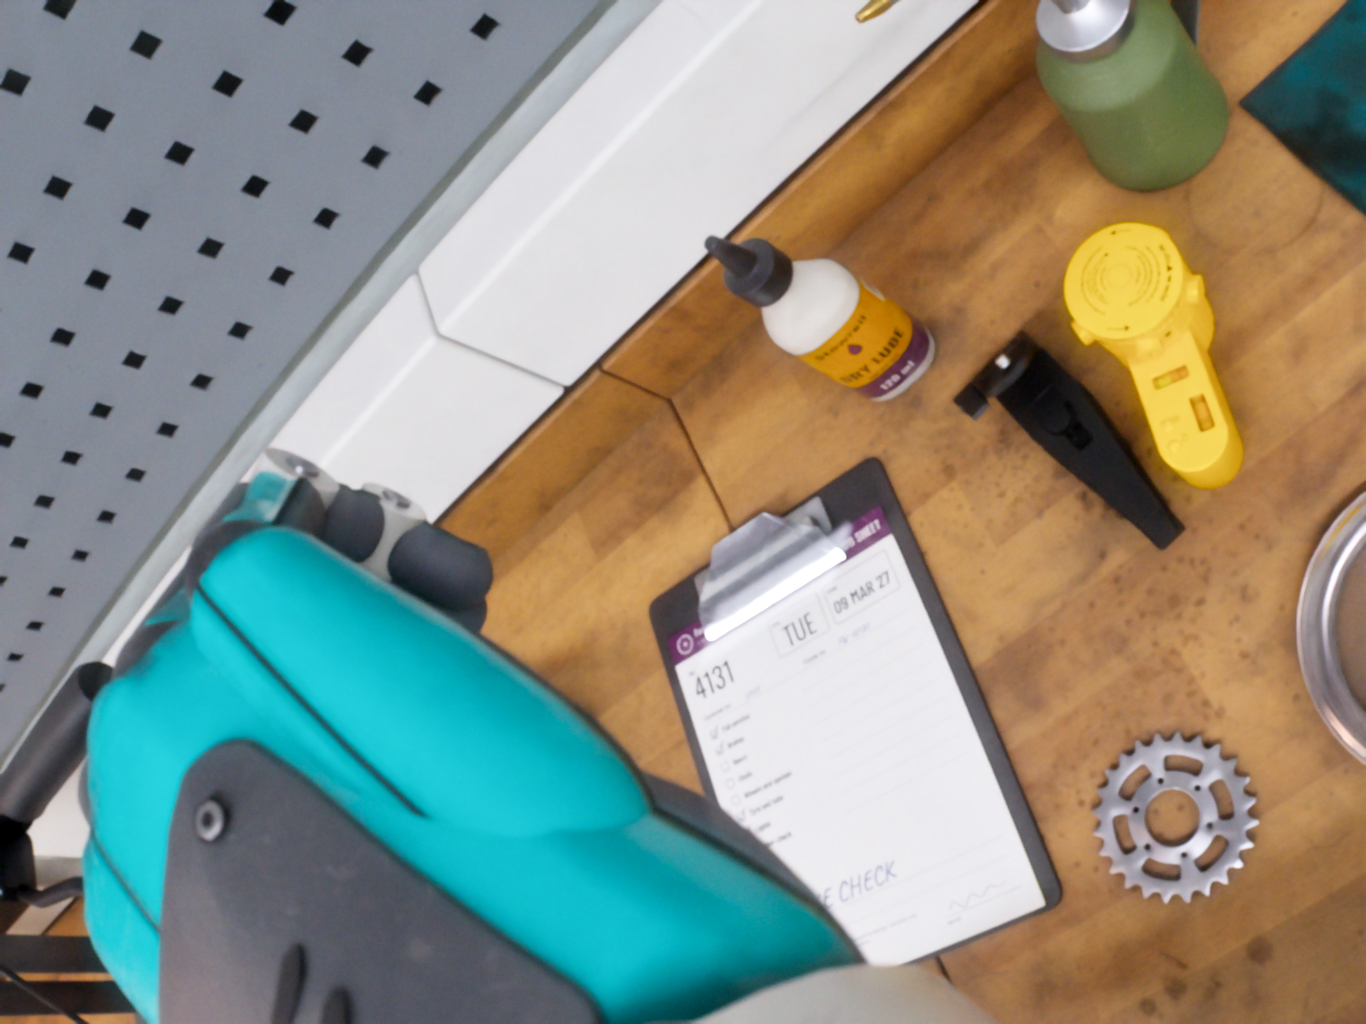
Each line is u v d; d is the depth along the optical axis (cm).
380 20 41.7
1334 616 40.7
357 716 7.5
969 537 53.0
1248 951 40.5
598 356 57.1
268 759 7.7
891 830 51.7
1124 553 47.9
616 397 65.4
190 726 8.1
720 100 46.6
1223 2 49.6
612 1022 6.1
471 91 46.0
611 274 52.7
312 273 50.6
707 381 65.9
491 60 45.1
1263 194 46.8
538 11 44.0
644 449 68.0
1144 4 43.1
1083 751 47.1
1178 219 49.3
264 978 7.0
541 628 70.2
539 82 48.8
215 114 42.0
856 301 50.3
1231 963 40.8
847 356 52.5
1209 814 42.5
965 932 48.1
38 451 52.0
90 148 40.7
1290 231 45.7
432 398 54.9
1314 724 41.0
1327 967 38.3
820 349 51.4
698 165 49.2
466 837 7.0
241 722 8.0
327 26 41.0
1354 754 38.8
